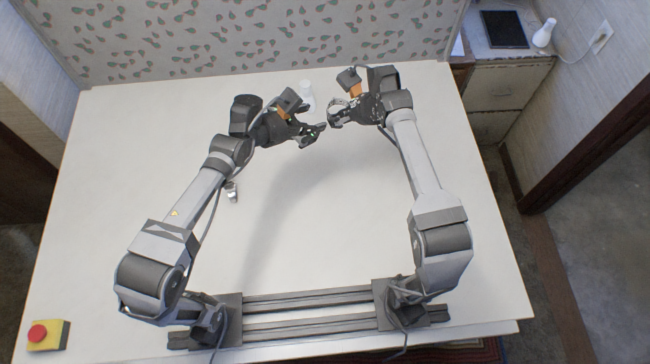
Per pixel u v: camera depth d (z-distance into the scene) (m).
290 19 1.205
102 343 0.958
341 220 1.115
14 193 1.753
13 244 2.007
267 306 0.962
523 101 1.895
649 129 2.346
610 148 1.486
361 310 0.996
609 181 2.173
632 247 1.985
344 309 0.997
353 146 1.237
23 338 0.963
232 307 0.956
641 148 2.279
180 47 1.256
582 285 1.894
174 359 0.944
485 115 1.975
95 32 1.171
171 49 1.259
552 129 1.763
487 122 2.032
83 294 1.016
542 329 1.797
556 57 1.670
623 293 1.873
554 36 1.700
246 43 1.270
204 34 1.221
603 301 1.856
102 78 1.337
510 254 1.064
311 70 1.394
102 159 1.218
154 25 1.172
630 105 1.299
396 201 1.144
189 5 1.125
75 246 1.080
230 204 1.141
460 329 0.975
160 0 1.101
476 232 1.096
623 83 1.340
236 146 0.722
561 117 1.693
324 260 1.059
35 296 1.013
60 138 1.417
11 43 1.197
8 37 1.186
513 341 1.774
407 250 1.072
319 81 1.369
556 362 1.729
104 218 1.121
